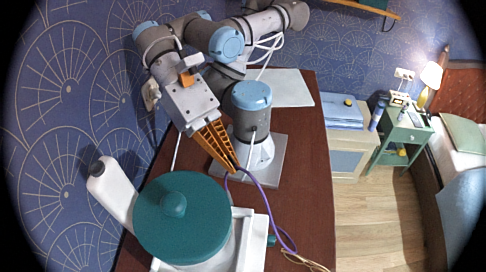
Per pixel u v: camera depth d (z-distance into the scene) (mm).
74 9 253
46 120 244
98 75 371
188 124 376
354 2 1015
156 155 679
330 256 428
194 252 238
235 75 542
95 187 223
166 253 234
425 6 989
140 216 268
